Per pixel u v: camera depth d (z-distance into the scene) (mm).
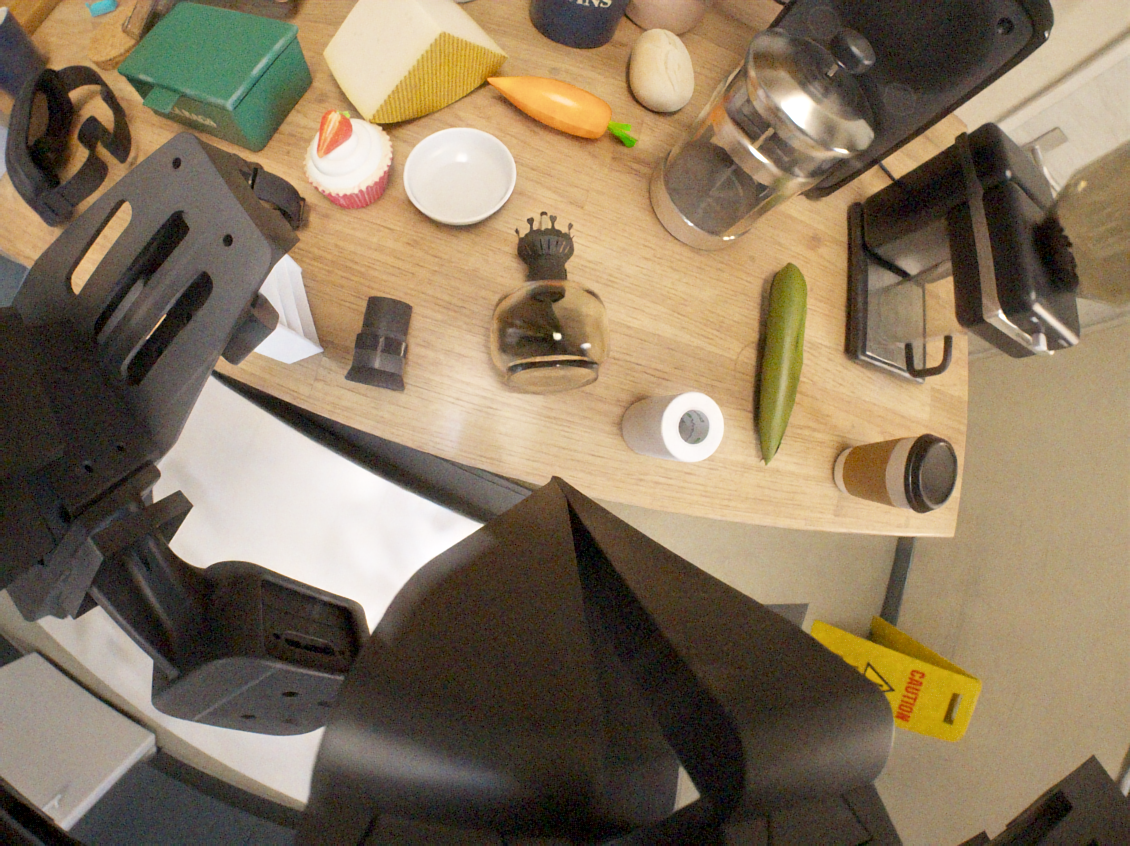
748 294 383
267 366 279
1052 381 936
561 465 310
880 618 1182
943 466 264
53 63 276
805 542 1256
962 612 926
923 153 537
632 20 448
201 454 367
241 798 578
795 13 301
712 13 494
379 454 935
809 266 410
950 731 595
